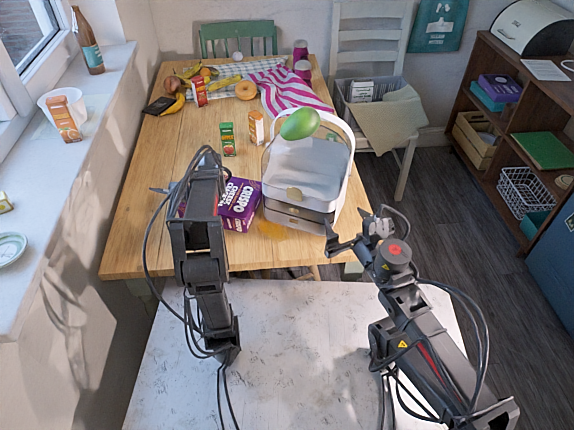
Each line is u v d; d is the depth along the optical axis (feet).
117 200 4.155
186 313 2.231
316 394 2.833
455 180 7.791
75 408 2.919
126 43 4.808
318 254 3.401
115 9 4.513
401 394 2.822
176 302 3.401
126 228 3.652
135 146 4.914
